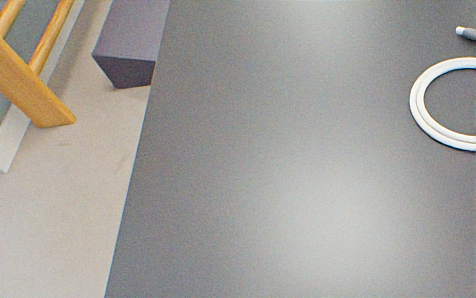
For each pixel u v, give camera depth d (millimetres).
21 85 1372
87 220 1296
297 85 472
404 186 392
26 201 1344
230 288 344
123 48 1533
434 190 389
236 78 482
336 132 432
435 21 527
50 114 1475
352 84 470
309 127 437
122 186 1362
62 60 1723
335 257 356
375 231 368
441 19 528
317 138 428
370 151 417
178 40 525
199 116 451
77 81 1649
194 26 539
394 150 416
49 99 1428
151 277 352
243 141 430
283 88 470
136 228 378
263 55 503
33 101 1425
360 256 355
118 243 371
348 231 369
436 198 384
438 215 374
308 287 342
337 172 404
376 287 340
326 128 435
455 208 377
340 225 372
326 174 403
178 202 392
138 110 1549
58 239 1263
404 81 469
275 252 360
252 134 435
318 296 337
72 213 1312
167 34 532
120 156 1431
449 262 349
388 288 339
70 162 1425
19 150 1463
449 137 419
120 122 1519
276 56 501
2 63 1304
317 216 378
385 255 355
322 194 391
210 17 549
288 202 387
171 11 559
